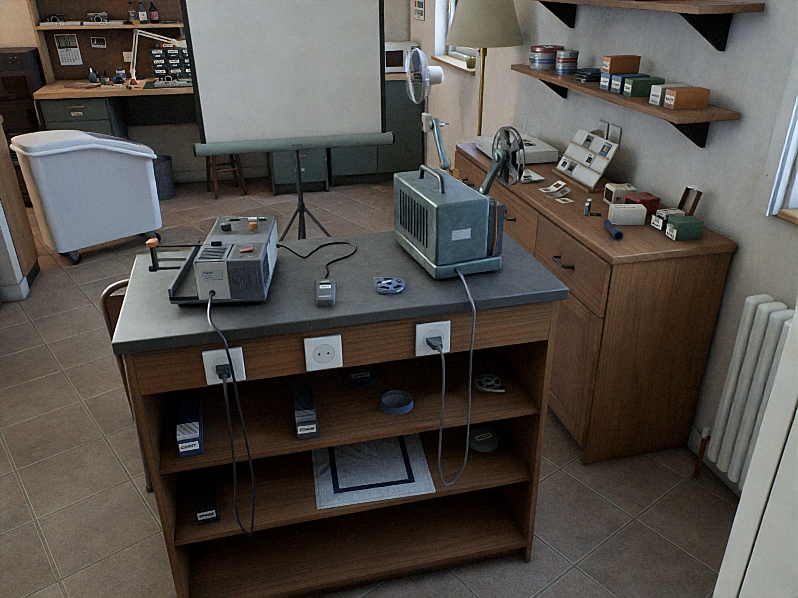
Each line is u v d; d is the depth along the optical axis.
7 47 4.912
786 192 1.912
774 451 0.424
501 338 1.616
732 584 0.479
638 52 2.517
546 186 2.671
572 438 2.527
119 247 4.329
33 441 2.546
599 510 2.192
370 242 1.861
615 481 2.315
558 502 2.226
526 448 1.878
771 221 1.978
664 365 2.274
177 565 1.683
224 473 1.881
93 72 5.063
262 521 1.716
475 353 2.011
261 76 3.420
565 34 3.036
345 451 1.960
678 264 2.099
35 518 2.191
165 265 1.727
